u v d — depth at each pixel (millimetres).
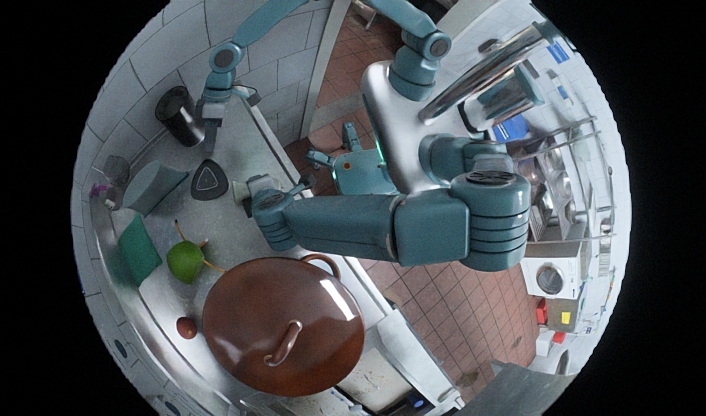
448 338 1711
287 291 338
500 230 183
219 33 345
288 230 323
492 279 1889
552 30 92
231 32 371
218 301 312
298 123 1288
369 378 757
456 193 210
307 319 336
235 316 310
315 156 1324
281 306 329
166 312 480
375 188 1369
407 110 624
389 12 342
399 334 693
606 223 992
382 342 635
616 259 730
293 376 318
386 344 678
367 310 644
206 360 495
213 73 320
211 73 319
